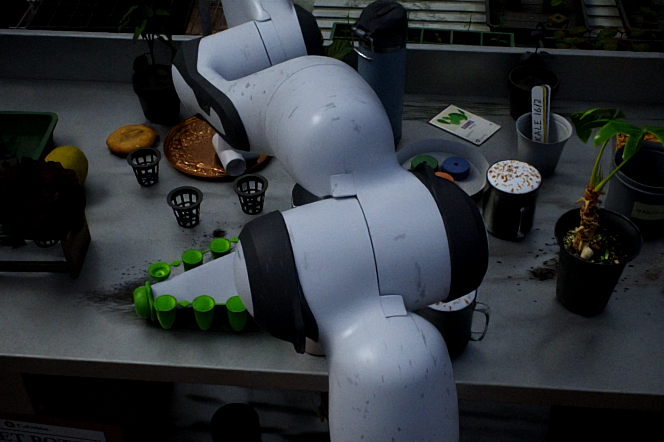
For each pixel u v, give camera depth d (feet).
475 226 2.398
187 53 3.334
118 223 4.738
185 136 5.294
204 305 4.121
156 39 5.525
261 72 2.871
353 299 2.330
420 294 2.399
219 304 4.056
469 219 2.398
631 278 4.414
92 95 5.645
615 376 3.961
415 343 2.252
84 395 5.565
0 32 5.589
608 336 4.135
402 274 2.347
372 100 2.506
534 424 6.173
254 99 2.786
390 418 2.245
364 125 2.412
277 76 2.729
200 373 4.043
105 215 4.787
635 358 4.037
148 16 4.980
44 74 5.766
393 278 2.344
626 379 3.948
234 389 6.411
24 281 4.420
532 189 4.429
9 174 4.249
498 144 5.239
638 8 7.254
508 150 5.195
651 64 5.366
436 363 2.255
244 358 4.049
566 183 4.967
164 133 5.338
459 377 3.962
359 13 7.307
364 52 4.792
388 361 2.220
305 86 2.542
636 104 5.538
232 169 5.012
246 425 5.821
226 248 4.411
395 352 2.230
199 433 6.133
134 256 4.549
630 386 3.920
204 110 3.133
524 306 4.278
